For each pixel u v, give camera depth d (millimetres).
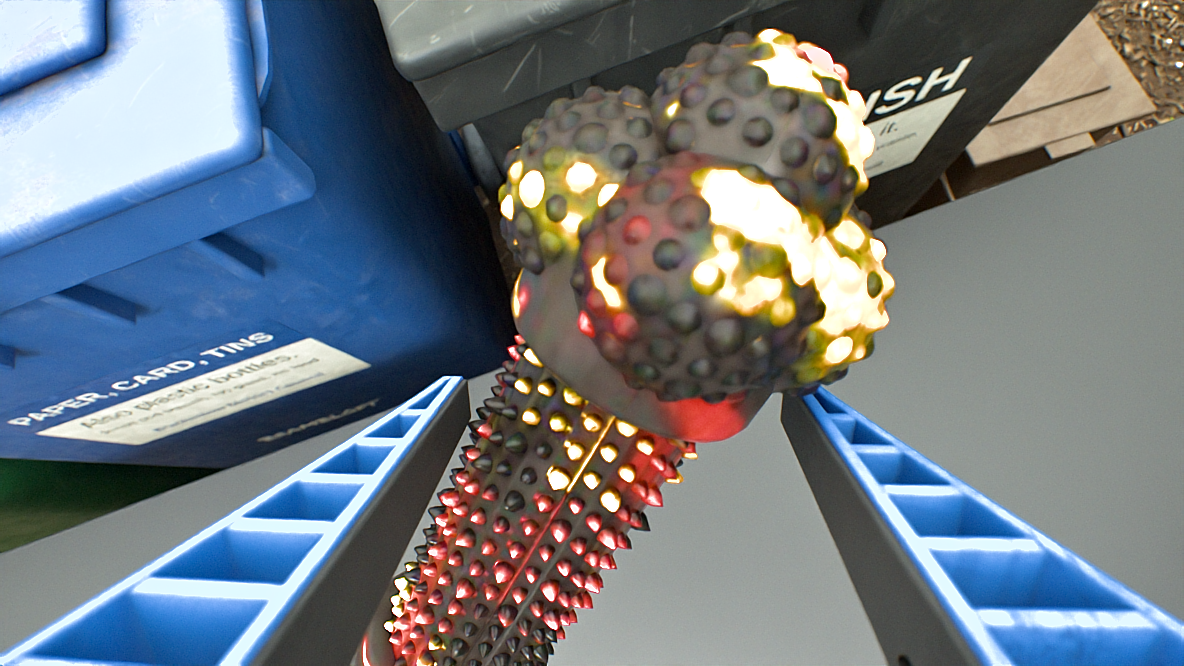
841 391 434
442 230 746
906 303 445
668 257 64
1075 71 888
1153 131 454
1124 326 418
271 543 70
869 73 461
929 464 81
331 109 439
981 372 424
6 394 485
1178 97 1254
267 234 391
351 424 482
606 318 72
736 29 344
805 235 69
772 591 405
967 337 432
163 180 282
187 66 291
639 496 100
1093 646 53
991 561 63
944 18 425
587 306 74
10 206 283
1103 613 54
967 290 441
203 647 62
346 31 563
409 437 93
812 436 95
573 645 413
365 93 563
